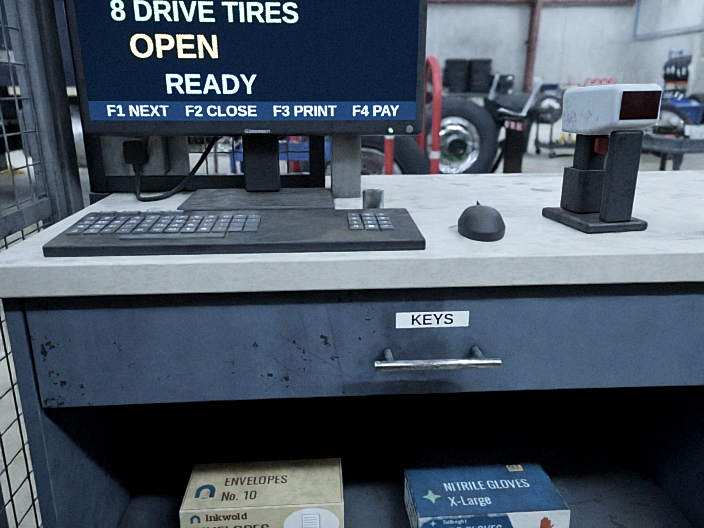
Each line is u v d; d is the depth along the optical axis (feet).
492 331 2.358
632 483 3.549
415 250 2.252
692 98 56.466
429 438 3.984
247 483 3.063
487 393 4.469
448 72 84.487
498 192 3.500
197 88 2.952
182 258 2.149
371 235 2.283
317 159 3.520
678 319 2.398
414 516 3.060
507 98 71.915
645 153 35.471
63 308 2.207
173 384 2.330
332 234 2.294
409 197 3.347
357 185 3.302
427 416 4.249
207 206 2.868
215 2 2.843
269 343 2.307
